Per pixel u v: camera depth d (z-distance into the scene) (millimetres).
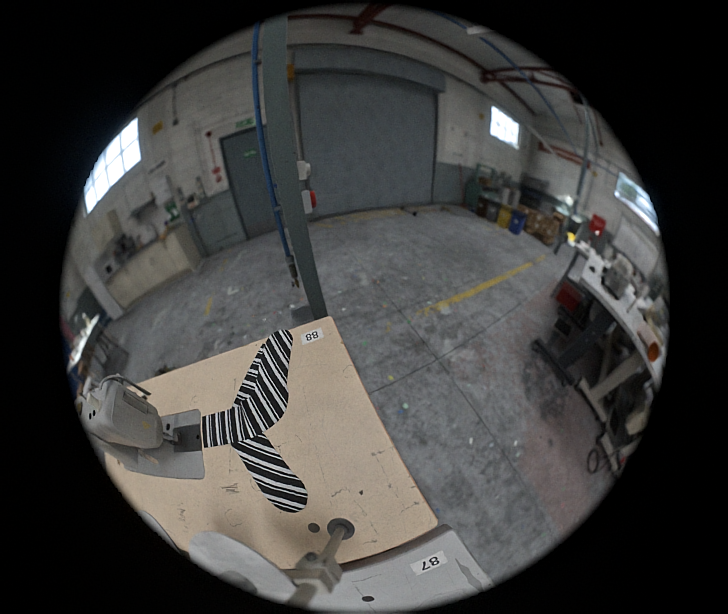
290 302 1681
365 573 83
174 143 1106
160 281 2040
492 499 494
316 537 144
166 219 1851
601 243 2620
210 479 185
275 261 2285
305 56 918
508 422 810
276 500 187
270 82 227
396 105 2202
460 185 4120
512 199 4535
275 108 306
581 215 3063
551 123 2037
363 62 1245
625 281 352
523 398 896
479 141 3221
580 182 1323
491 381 1035
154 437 138
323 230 2956
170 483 132
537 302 1554
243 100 1270
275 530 141
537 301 1566
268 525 146
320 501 198
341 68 1289
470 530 387
